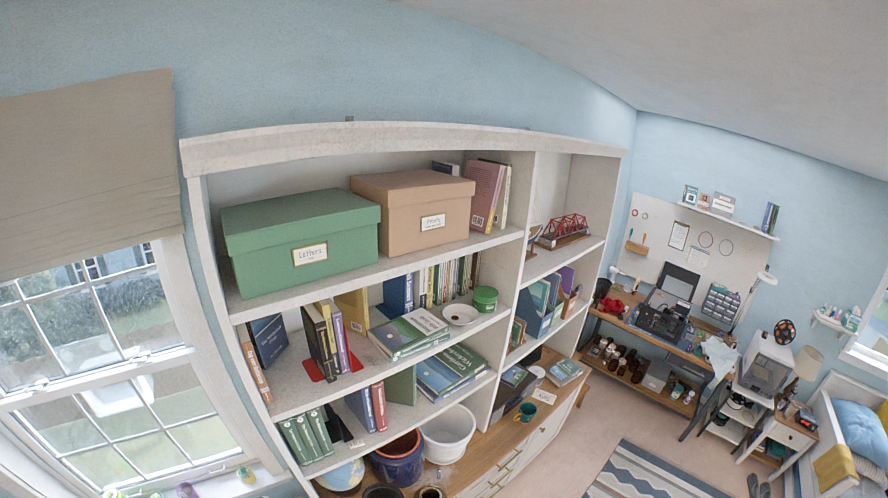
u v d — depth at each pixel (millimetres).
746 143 1506
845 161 757
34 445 282
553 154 1396
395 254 680
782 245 1398
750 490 1048
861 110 303
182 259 555
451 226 758
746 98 760
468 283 1067
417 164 919
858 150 531
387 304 975
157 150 424
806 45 255
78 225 330
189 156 302
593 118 1640
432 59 846
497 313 976
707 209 1821
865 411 639
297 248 515
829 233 1046
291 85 621
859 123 362
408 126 506
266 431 854
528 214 887
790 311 1361
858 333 845
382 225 667
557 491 1553
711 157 1787
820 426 872
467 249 762
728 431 1536
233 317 431
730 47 454
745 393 1394
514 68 1082
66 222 305
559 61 1223
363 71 728
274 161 403
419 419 902
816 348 1145
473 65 953
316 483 941
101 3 232
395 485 951
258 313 462
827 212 1041
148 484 591
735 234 1725
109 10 251
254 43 517
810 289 1208
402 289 881
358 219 579
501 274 1014
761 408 1418
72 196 304
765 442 1266
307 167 704
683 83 958
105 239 394
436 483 1019
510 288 996
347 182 791
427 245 729
